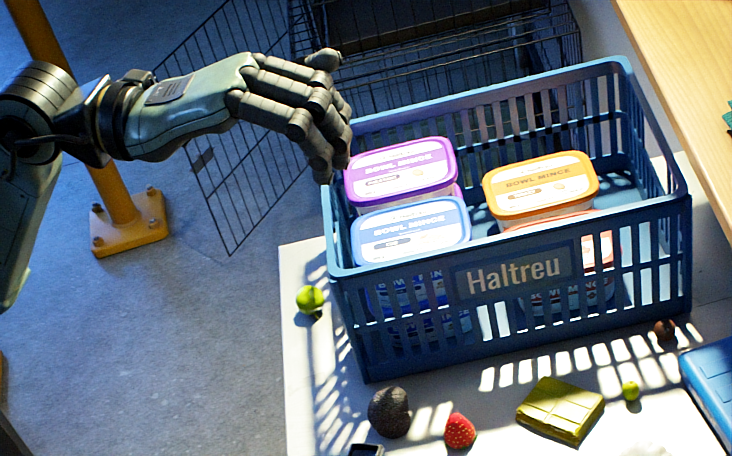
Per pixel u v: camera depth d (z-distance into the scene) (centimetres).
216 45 378.1
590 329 124.8
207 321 281.0
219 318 280.8
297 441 124.3
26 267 111.3
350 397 127.2
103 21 409.2
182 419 259.1
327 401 127.5
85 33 405.7
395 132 314.3
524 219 132.2
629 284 129.1
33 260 315.6
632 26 107.1
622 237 134.8
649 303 122.8
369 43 218.9
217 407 259.3
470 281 117.4
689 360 115.5
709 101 96.5
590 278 119.0
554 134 287.7
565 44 234.2
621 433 115.3
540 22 267.6
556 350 125.2
